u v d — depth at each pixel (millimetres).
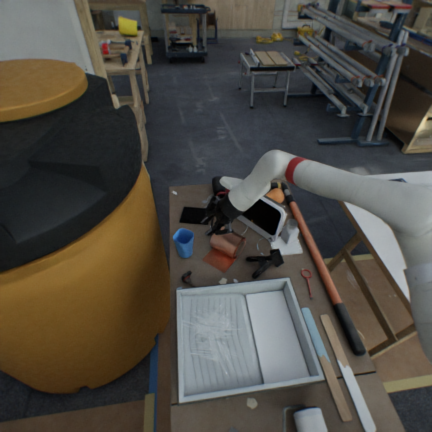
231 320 821
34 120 875
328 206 2426
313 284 958
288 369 752
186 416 686
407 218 483
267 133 3298
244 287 877
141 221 1062
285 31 6406
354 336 802
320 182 612
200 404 704
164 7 4592
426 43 2771
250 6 5975
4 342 924
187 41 5219
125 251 1005
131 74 2748
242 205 787
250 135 3255
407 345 1607
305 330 775
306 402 714
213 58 5243
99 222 889
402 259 1095
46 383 1258
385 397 726
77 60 1726
